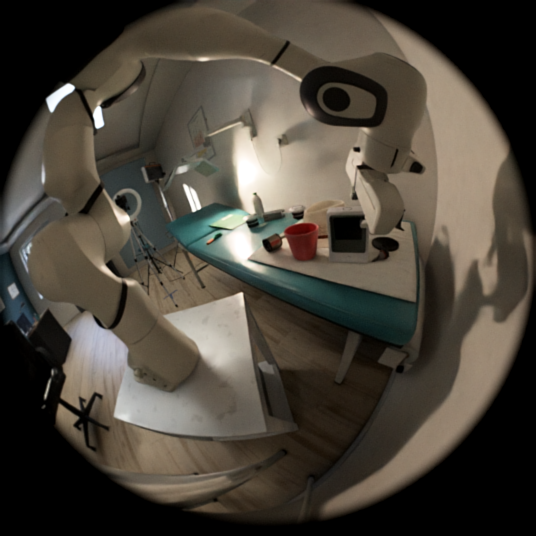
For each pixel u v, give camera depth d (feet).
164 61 1.686
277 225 2.875
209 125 3.924
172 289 6.111
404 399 0.730
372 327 0.830
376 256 1.324
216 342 1.121
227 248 2.516
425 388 0.514
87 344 3.516
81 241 0.385
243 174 4.198
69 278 0.308
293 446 1.193
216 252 2.497
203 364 0.953
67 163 0.243
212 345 1.101
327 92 0.350
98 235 0.506
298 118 2.300
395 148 0.446
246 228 3.194
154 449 0.932
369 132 0.481
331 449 0.987
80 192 0.406
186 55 0.248
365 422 1.184
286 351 2.822
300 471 0.758
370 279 1.109
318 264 1.493
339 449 0.943
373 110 0.334
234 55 0.354
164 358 0.776
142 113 4.407
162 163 8.830
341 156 2.253
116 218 0.668
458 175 0.588
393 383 1.336
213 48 0.253
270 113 2.568
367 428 0.984
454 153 0.541
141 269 9.898
